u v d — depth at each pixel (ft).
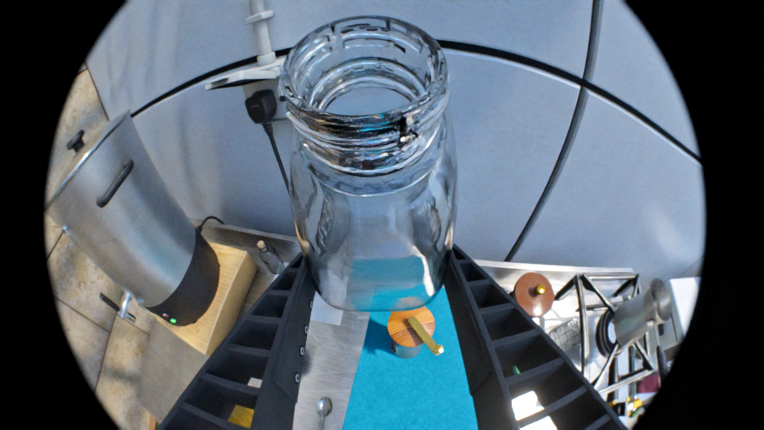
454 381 1.199
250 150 1.457
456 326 0.283
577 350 1.131
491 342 0.196
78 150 0.397
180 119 1.297
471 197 1.417
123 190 0.639
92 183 0.438
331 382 1.258
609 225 1.243
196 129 1.363
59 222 0.310
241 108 1.205
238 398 0.173
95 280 1.282
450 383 1.193
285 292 0.281
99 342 1.097
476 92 0.934
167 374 1.116
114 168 0.560
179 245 1.074
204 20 0.720
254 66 0.944
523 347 0.201
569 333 1.205
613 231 1.269
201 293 1.245
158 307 0.970
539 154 1.069
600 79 0.609
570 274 1.372
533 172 1.164
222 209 2.097
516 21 0.609
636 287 0.959
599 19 0.381
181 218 1.154
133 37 0.639
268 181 1.661
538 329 0.195
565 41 0.571
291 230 2.093
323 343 1.432
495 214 1.476
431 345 0.905
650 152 0.684
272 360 0.191
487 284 0.273
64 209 0.315
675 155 0.549
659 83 0.373
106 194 0.479
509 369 1.162
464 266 0.317
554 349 0.167
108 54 0.658
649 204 0.930
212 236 2.004
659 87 0.387
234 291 1.511
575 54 0.593
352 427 1.047
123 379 1.280
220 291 1.435
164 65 0.915
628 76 0.489
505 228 1.552
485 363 0.182
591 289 1.113
